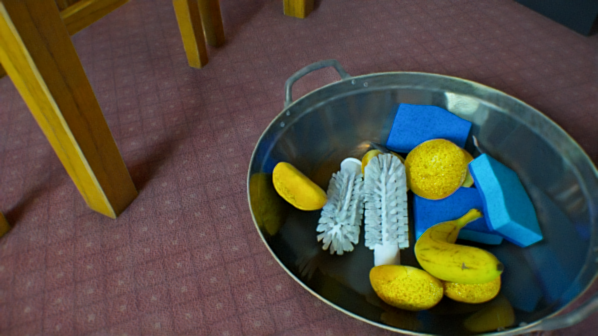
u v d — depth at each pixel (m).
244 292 0.536
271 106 0.768
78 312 0.528
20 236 0.607
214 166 0.679
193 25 0.791
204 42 0.836
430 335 0.395
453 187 0.555
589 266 0.448
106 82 0.837
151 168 0.682
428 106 0.635
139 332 0.508
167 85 0.822
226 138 0.719
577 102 0.743
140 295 0.540
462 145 0.619
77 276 0.561
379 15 0.959
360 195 0.591
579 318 0.372
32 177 0.680
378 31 0.917
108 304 0.533
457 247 0.429
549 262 0.498
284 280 0.545
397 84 0.664
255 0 1.028
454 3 0.980
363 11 0.974
